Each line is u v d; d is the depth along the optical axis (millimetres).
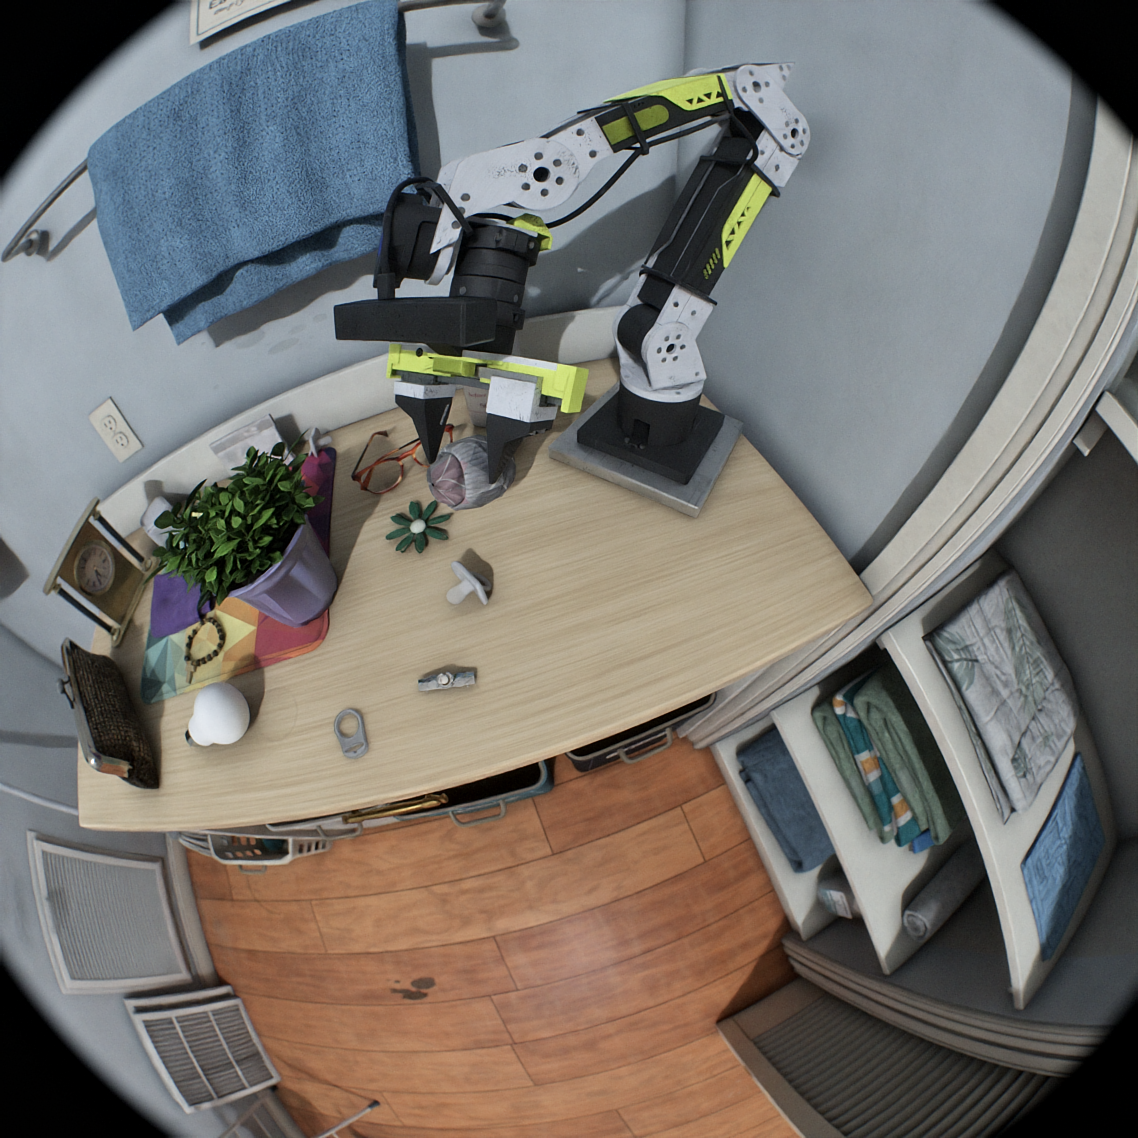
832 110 152
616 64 229
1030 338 126
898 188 162
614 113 149
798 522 425
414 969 713
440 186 159
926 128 94
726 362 512
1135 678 179
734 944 770
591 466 449
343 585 379
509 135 300
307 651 334
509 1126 360
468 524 421
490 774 301
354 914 790
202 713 237
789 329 377
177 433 407
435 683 316
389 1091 392
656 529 416
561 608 366
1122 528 204
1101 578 254
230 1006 409
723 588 377
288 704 306
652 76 249
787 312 368
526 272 247
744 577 384
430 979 700
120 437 334
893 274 223
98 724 187
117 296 192
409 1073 464
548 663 338
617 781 1067
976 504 228
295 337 415
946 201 132
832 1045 323
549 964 758
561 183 187
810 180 235
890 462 319
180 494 455
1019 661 330
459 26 138
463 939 789
